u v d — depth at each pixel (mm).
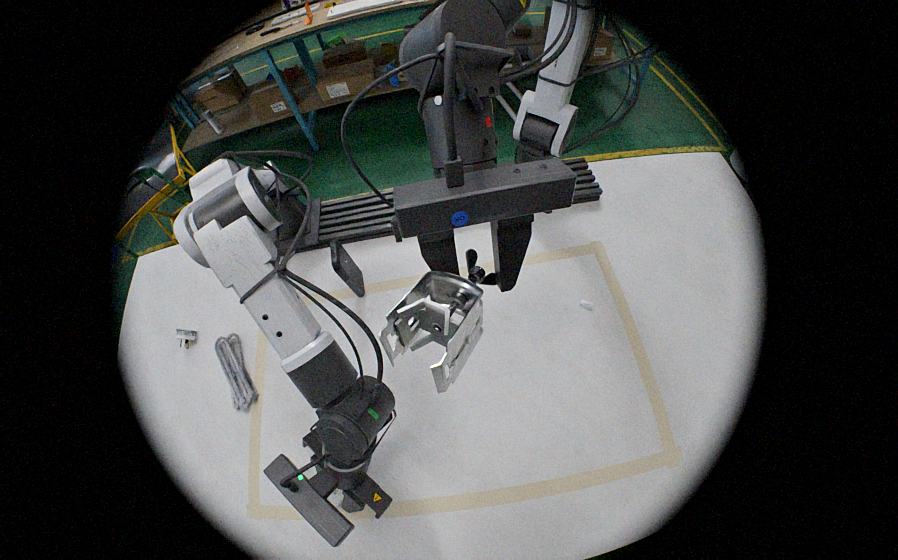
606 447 414
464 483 417
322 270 607
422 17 204
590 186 589
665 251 540
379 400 303
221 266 251
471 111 207
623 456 405
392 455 444
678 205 582
